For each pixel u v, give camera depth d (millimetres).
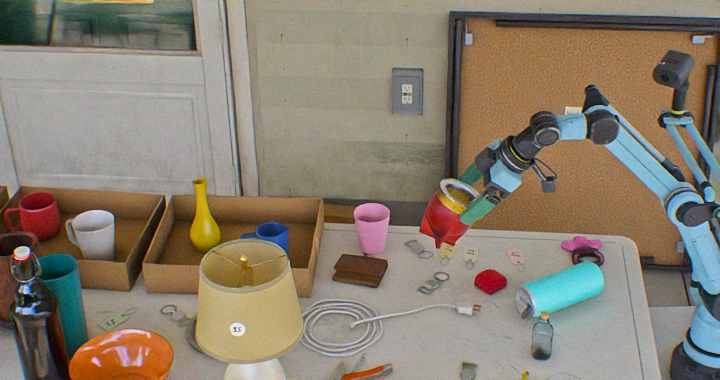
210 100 3669
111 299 2335
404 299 2319
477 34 3455
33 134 3822
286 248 2397
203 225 2436
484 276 2330
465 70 3502
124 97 3709
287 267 1876
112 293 2353
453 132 3560
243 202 2545
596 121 1925
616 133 1940
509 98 3520
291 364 2145
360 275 2374
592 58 3444
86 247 2390
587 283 2262
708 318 2191
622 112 3498
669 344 2394
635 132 2026
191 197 2548
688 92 3452
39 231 2490
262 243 1952
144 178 3865
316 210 2542
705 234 2076
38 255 2207
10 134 3832
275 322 1870
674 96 2447
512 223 3678
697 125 3487
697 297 2394
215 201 2549
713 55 3401
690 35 3385
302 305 2307
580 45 3433
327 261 2443
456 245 2487
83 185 3910
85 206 2599
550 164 3587
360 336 2216
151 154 3813
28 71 3685
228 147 3755
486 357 2154
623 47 3421
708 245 2088
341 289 2353
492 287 2316
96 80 3675
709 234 2087
